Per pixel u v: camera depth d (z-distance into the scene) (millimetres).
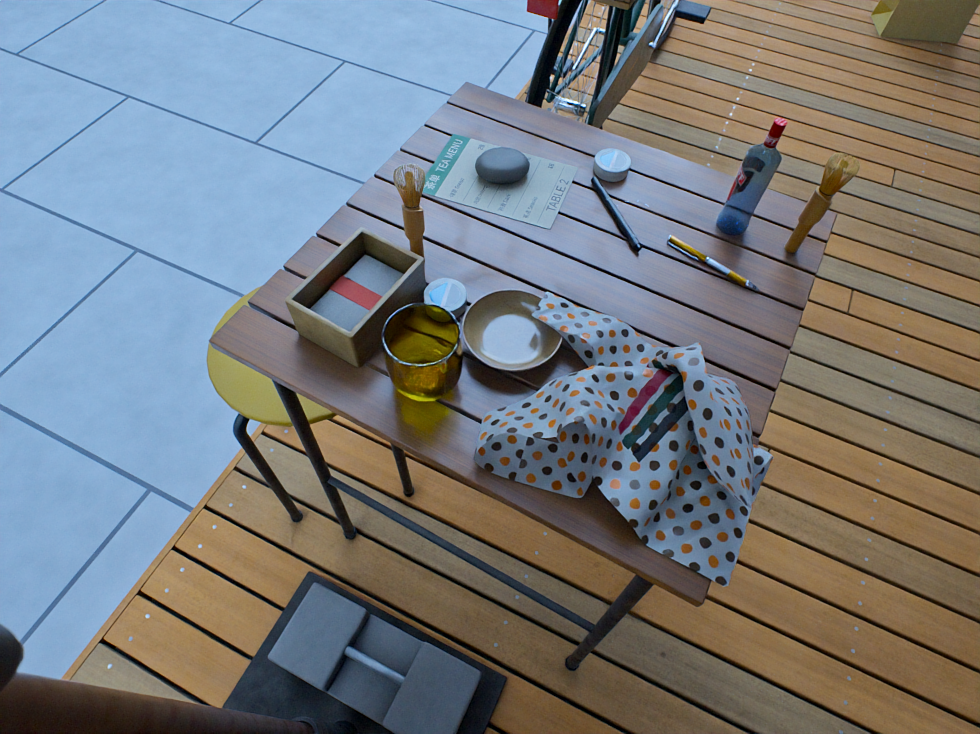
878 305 1670
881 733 1123
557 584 1247
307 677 1069
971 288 1713
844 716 1139
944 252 1785
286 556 1261
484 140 875
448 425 629
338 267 684
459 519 1314
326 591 1148
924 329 1630
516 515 1322
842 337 1607
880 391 1521
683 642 1195
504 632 1195
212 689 1128
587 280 740
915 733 1123
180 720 448
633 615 1239
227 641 1174
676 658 1179
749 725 1122
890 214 1866
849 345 1594
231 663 1152
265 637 1177
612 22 1422
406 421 630
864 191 1918
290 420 928
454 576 1250
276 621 1183
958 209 1886
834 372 1547
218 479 1348
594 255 762
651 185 834
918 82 2248
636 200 818
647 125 2064
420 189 660
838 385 1527
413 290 684
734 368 677
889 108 2157
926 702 1172
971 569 1289
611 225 791
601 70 1386
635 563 559
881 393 1518
